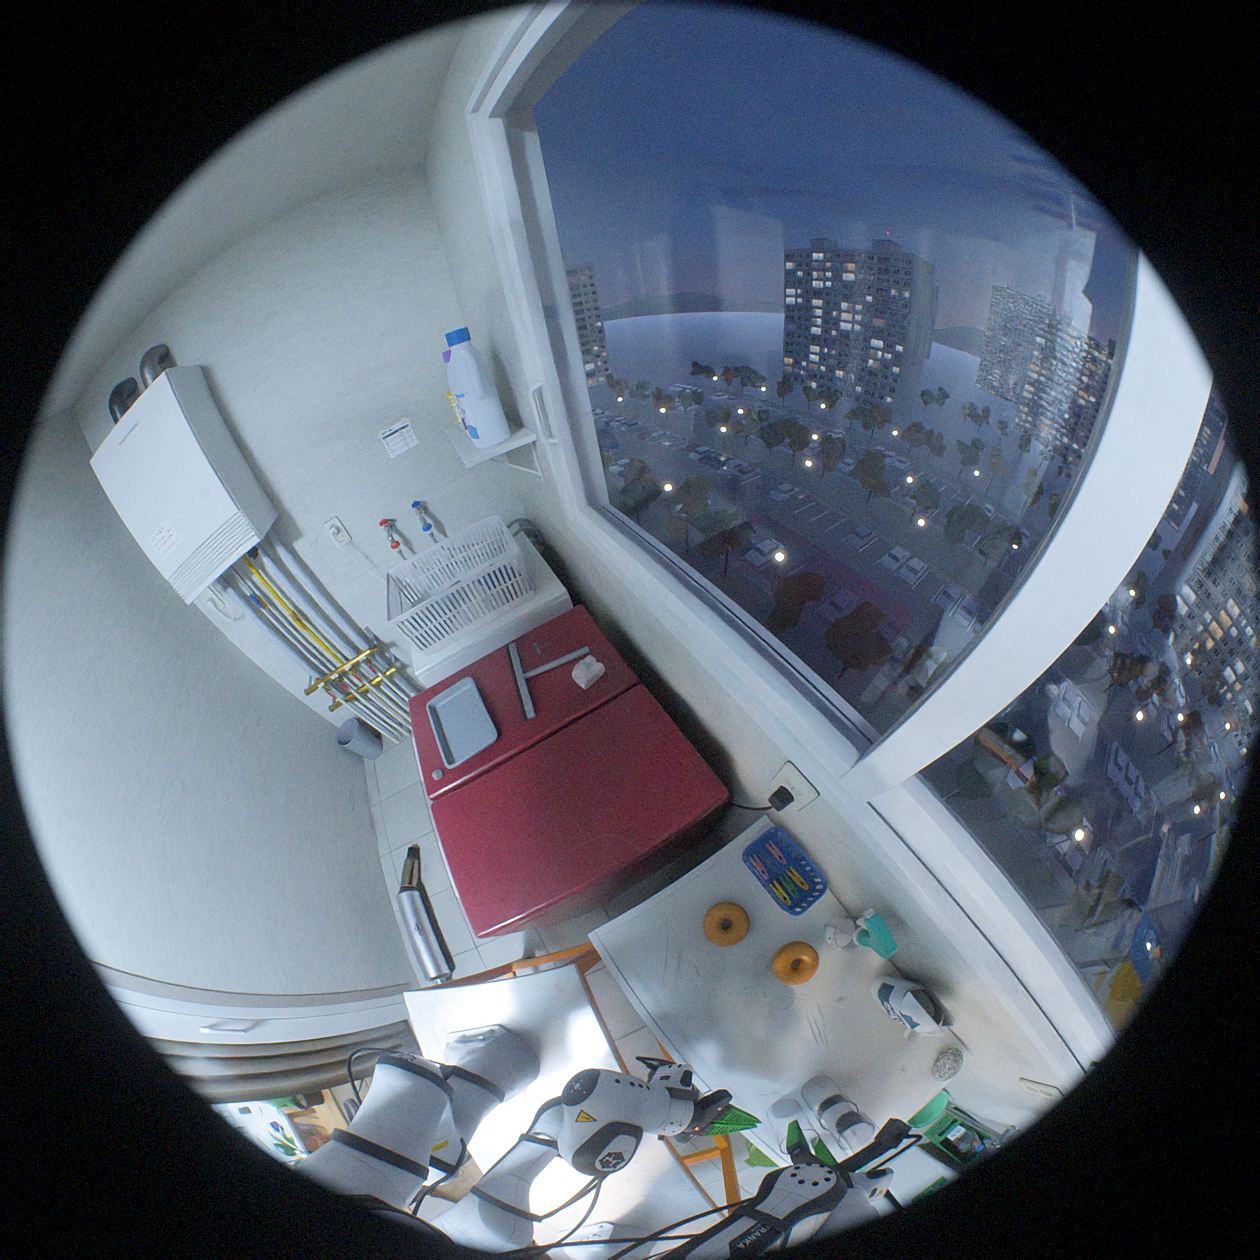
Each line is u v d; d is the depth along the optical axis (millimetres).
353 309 639
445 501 1290
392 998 725
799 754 457
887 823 364
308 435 812
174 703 550
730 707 606
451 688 847
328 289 537
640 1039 783
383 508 1151
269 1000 298
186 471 448
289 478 849
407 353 850
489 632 1026
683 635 628
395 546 1185
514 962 890
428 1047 363
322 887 846
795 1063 320
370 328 718
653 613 709
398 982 824
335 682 1438
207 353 376
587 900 741
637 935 563
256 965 353
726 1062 353
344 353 721
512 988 486
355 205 368
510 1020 435
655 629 760
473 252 502
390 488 1122
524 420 838
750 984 463
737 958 505
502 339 657
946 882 289
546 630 969
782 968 448
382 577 1315
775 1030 384
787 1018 397
